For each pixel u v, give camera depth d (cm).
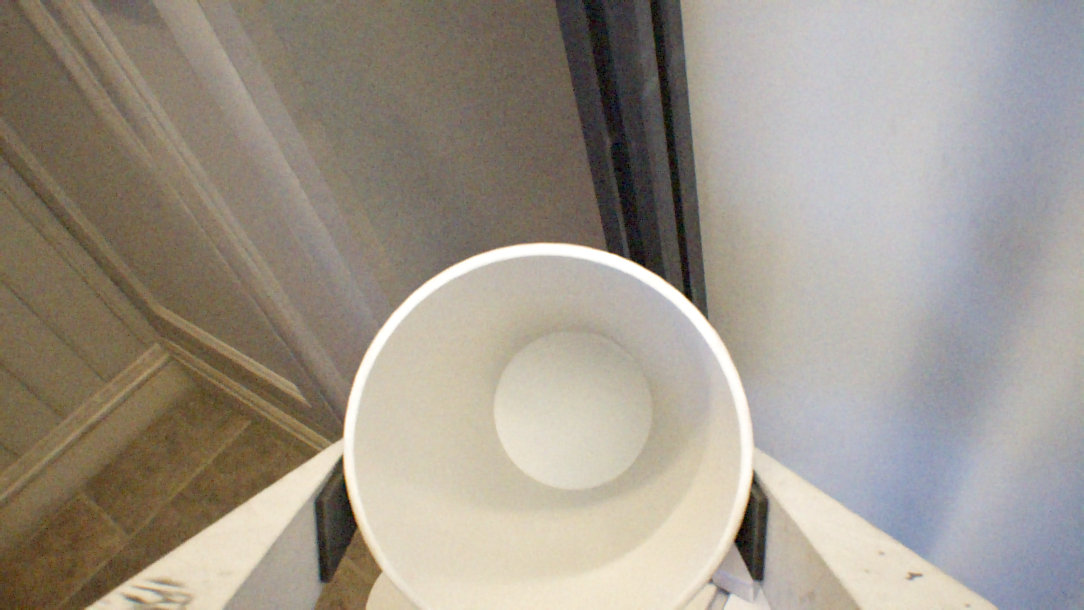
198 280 124.6
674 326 15.9
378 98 67.4
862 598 10.0
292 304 101.7
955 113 25.4
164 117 80.5
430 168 75.4
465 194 80.8
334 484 14.4
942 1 22.7
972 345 30.9
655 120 25.8
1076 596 36.7
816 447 42.4
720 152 30.6
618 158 28.2
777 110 27.4
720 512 14.8
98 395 171.3
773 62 26.1
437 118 74.0
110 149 102.1
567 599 16.3
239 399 165.4
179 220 101.4
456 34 72.5
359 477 14.9
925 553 42.2
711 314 38.9
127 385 175.1
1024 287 27.0
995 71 23.8
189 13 58.8
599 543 19.3
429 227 77.9
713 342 14.3
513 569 17.6
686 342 16.0
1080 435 31.7
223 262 102.4
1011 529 38.4
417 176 74.3
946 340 32.4
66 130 108.6
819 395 38.8
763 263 33.3
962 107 25.1
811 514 12.7
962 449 34.7
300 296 97.3
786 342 36.5
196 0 56.9
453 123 75.9
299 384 127.8
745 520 14.6
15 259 149.5
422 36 69.2
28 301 153.8
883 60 24.5
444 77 73.0
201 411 182.0
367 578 142.5
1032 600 41.1
